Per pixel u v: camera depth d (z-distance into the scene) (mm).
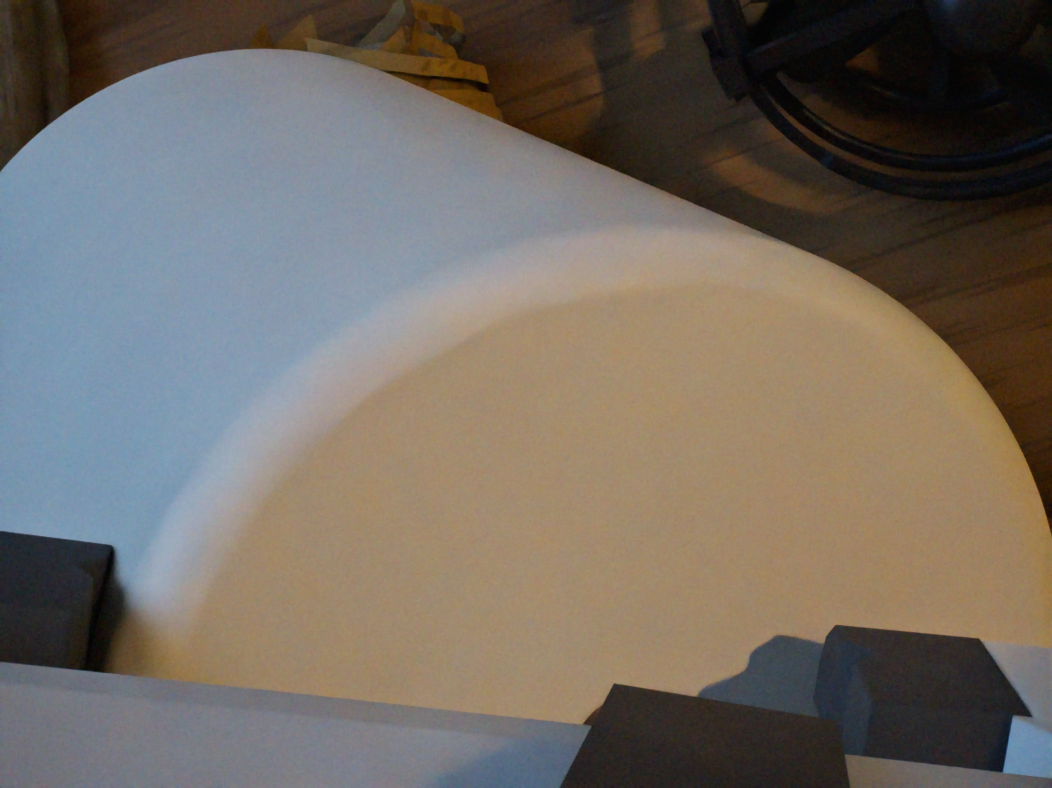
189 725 89
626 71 266
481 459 138
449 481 137
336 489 135
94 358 163
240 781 84
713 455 143
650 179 271
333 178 165
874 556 150
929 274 272
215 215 168
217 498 133
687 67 265
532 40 266
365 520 136
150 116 204
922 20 260
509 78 268
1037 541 154
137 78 221
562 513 141
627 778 78
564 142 270
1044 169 247
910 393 147
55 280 183
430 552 138
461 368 136
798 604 149
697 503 144
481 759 89
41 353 175
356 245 148
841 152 267
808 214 270
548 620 142
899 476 149
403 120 182
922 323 149
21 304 188
